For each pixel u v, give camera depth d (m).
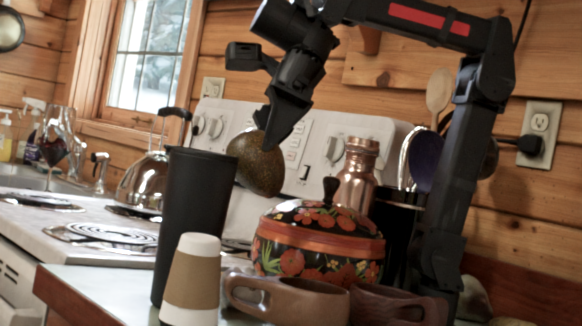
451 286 1.119
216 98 2.009
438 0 1.534
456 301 1.141
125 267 1.183
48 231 1.313
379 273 1.127
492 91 1.111
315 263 1.074
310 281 1.007
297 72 1.058
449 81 1.393
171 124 2.344
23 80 3.161
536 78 1.328
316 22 1.078
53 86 3.235
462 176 1.128
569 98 1.272
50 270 1.061
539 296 1.265
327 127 1.622
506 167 1.378
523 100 1.368
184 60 2.332
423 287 1.145
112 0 3.075
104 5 3.067
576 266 1.245
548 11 1.326
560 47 1.298
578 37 1.273
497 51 1.109
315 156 1.626
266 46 2.030
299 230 1.085
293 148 1.688
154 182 1.749
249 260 1.433
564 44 1.293
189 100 2.307
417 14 1.102
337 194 1.285
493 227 1.383
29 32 3.151
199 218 0.934
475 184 1.131
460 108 1.147
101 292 0.987
